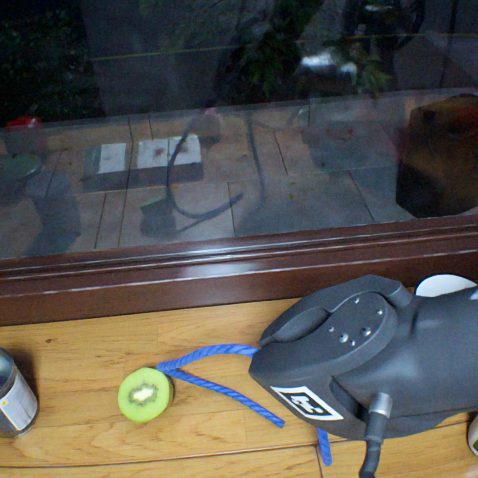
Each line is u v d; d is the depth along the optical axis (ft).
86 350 1.830
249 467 1.458
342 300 0.946
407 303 0.859
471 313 0.722
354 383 0.828
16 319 1.926
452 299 0.779
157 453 1.508
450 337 0.732
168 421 1.590
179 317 1.927
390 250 1.902
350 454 1.468
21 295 1.836
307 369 0.880
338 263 1.865
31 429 1.587
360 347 0.814
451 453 1.434
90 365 1.777
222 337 1.839
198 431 1.557
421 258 1.876
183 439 1.539
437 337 0.750
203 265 1.898
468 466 1.391
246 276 1.864
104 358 1.797
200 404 1.631
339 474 1.422
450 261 1.902
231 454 1.495
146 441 1.540
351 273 1.902
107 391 1.689
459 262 1.911
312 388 0.916
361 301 0.900
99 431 1.574
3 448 1.531
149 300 1.913
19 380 1.499
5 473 1.460
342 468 1.436
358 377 0.821
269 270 1.858
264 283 1.901
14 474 1.458
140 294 1.884
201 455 1.497
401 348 0.794
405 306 0.859
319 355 0.876
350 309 0.907
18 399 1.489
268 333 1.113
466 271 1.953
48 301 1.868
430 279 1.360
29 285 1.869
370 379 0.805
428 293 1.318
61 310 1.910
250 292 1.931
